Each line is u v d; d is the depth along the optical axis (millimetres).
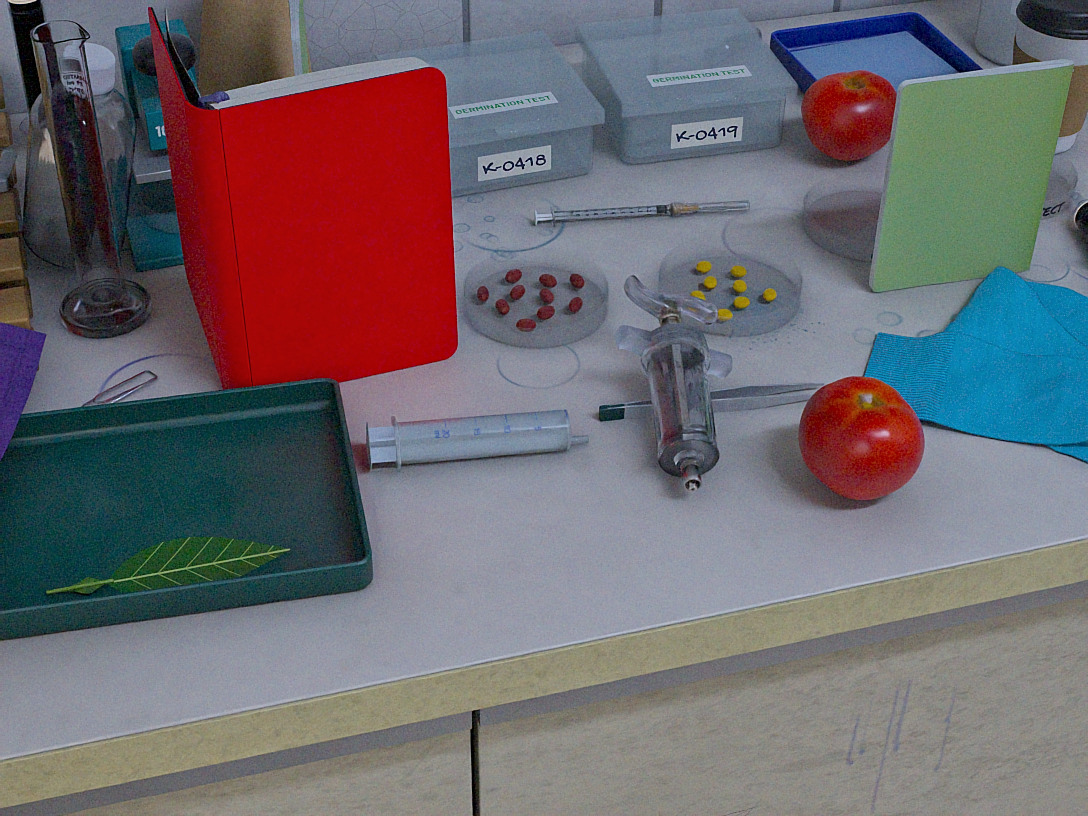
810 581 830
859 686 928
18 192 1112
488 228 1080
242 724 765
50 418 900
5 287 993
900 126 955
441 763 869
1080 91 1120
